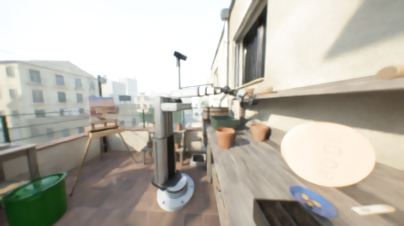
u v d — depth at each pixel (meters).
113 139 2.256
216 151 0.582
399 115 0.279
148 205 1.042
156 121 1.132
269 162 0.470
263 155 0.532
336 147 0.319
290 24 0.612
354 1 0.359
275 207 0.227
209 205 1.034
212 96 4.504
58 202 0.914
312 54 0.494
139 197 1.132
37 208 0.807
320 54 0.461
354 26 0.359
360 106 0.347
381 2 0.306
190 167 1.645
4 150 0.869
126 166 1.692
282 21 0.671
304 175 0.353
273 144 0.668
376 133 0.316
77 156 1.720
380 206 0.267
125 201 1.088
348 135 0.308
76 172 1.561
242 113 1.219
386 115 0.299
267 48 0.822
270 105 0.792
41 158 1.331
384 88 0.208
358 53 0.351
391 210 0.257
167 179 1.182
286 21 0.640
